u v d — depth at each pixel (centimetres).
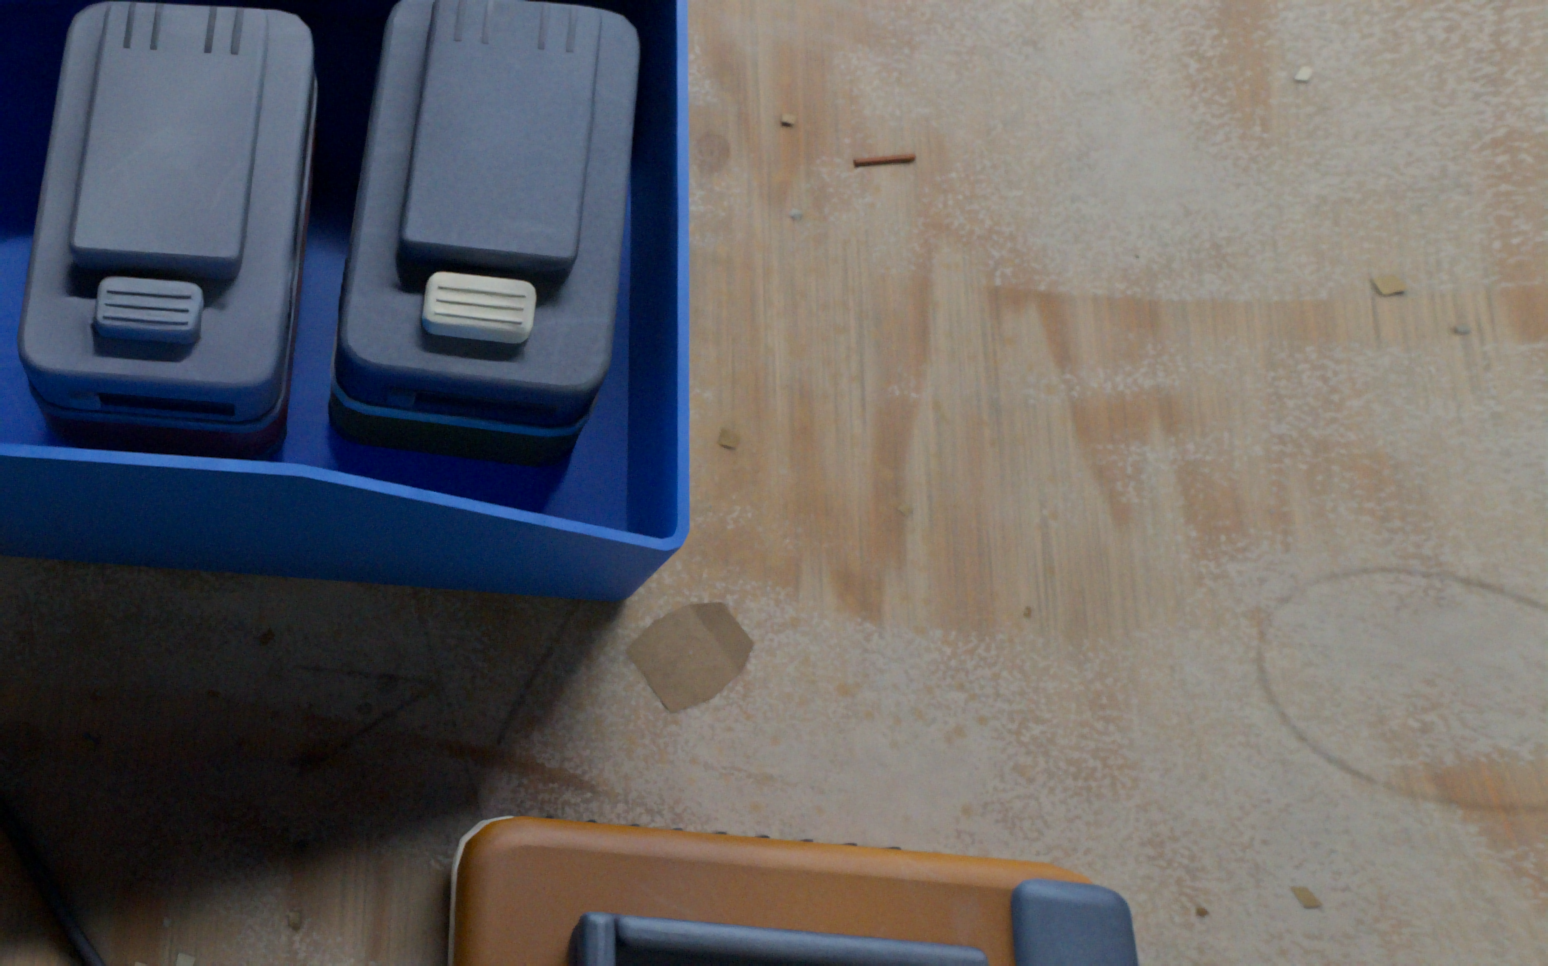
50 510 34.8
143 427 38.0
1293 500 38.6
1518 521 38.1
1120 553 38.4
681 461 33.8
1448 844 35.9
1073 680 37.4
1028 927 31.1
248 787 37.9
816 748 37.3
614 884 32.4
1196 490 38.8
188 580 39.9
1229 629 37.6
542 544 33.6
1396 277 40.2
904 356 40.5
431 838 37.2
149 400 35.9
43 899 37.1
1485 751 36.5
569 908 32.3
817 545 39.0
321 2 44.3
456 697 38.3
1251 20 43.0
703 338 41.0
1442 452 38.8
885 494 39.3
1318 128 41.8
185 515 34.0
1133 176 41.8
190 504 33.0
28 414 41.3
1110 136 42.2
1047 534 38.7
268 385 35.4
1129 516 38.7
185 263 35.1
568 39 36.1
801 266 41.6
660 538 35.0
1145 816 36.3
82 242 35.3
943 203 41.9
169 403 35.9
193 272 35.5
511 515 31.8
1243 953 35.2
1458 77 41.9
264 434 38.0
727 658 38.2
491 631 38.9
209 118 36.1
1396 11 42.7
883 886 32.0
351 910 36.8
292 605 39.4
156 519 34.7
